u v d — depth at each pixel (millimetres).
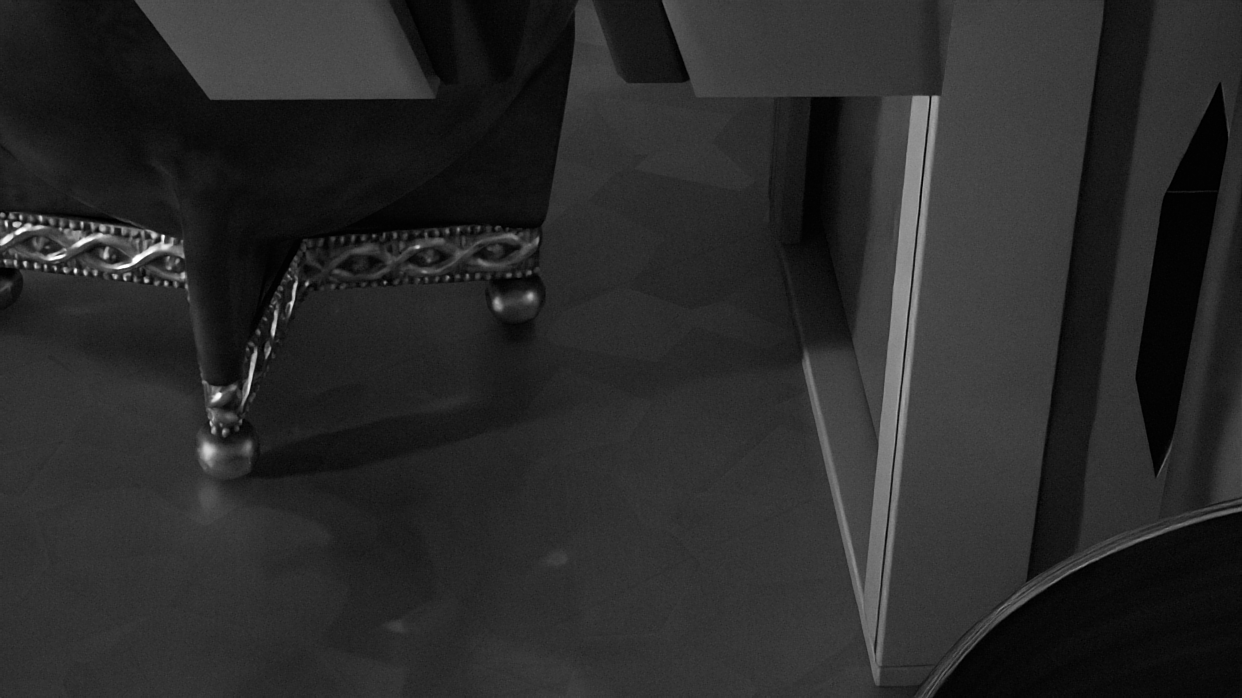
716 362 403
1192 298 413
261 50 77
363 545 371
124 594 363
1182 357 402
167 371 398
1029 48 306
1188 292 414
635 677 354
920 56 74
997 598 347
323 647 356
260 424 390
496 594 365
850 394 393
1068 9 304
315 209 361
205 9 76
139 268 397
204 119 342
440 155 365
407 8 76
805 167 413
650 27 75
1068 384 333
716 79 76
